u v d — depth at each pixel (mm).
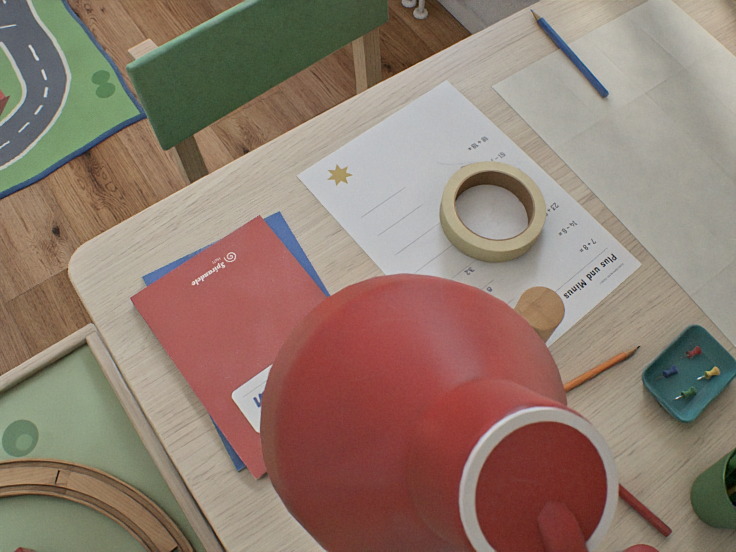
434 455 195
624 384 635
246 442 592
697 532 577
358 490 231
